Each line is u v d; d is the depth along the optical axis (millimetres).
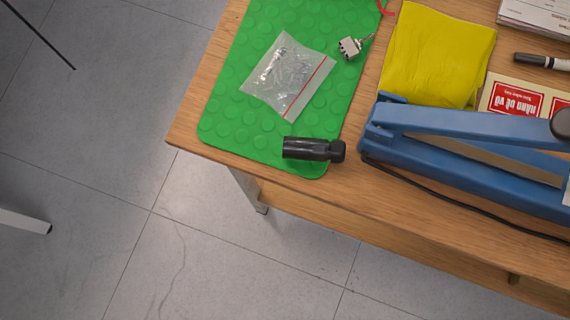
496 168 744
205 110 847
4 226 1648
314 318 1529
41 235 1635
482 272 1304
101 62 1772
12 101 1754
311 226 1596
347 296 1539
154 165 1672
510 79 836
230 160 829
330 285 1550
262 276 1567
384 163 814
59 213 1649
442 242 779
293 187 813
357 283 1547
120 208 1642
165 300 1565
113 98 1737
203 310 1552
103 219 1637
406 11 872
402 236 1337
